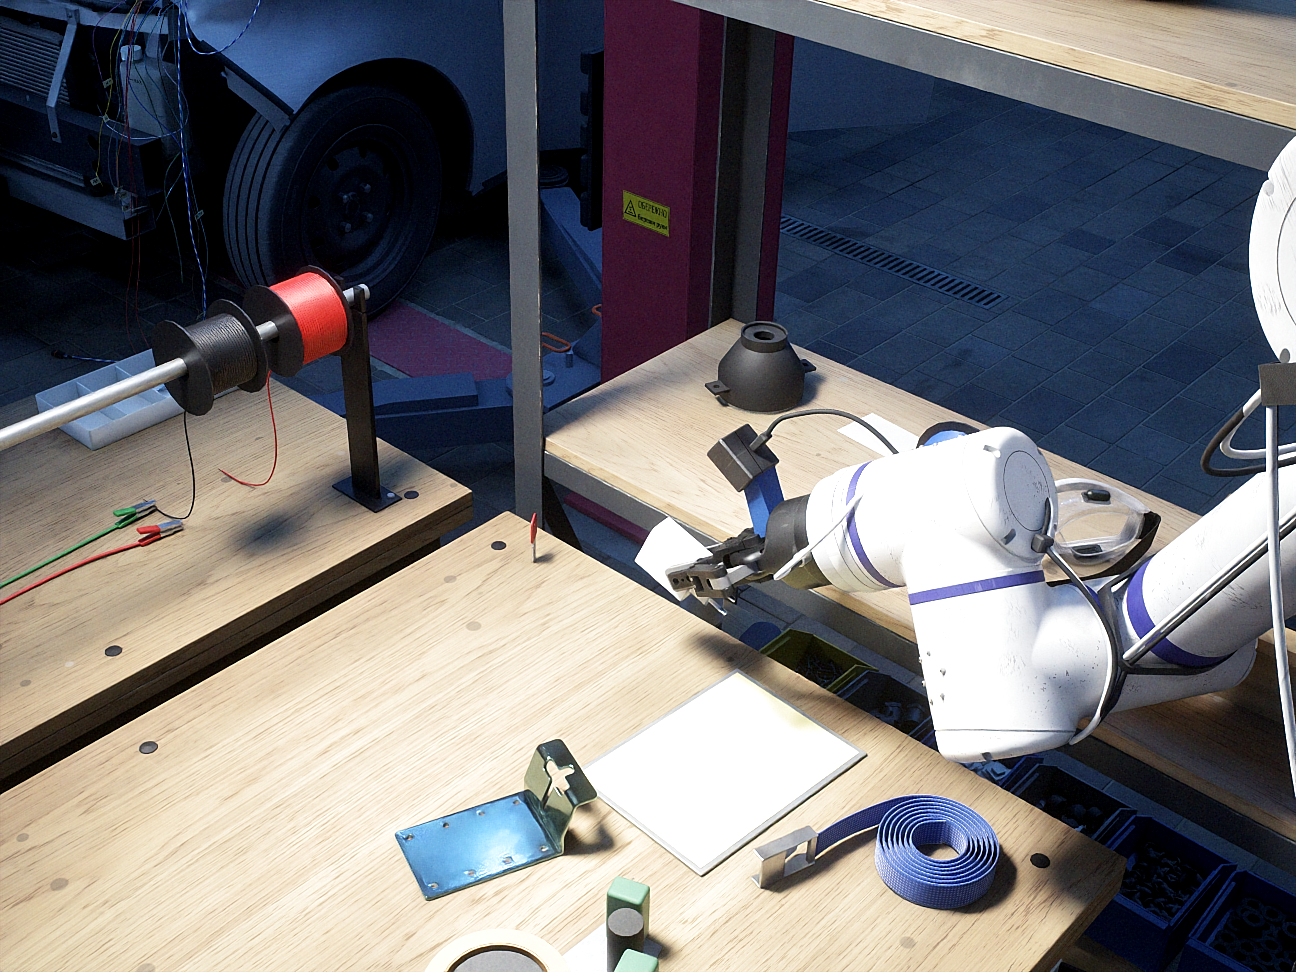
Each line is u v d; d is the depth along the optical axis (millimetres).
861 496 1191
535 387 1582
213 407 1783
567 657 1435
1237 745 1257
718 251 1781
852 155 4748
